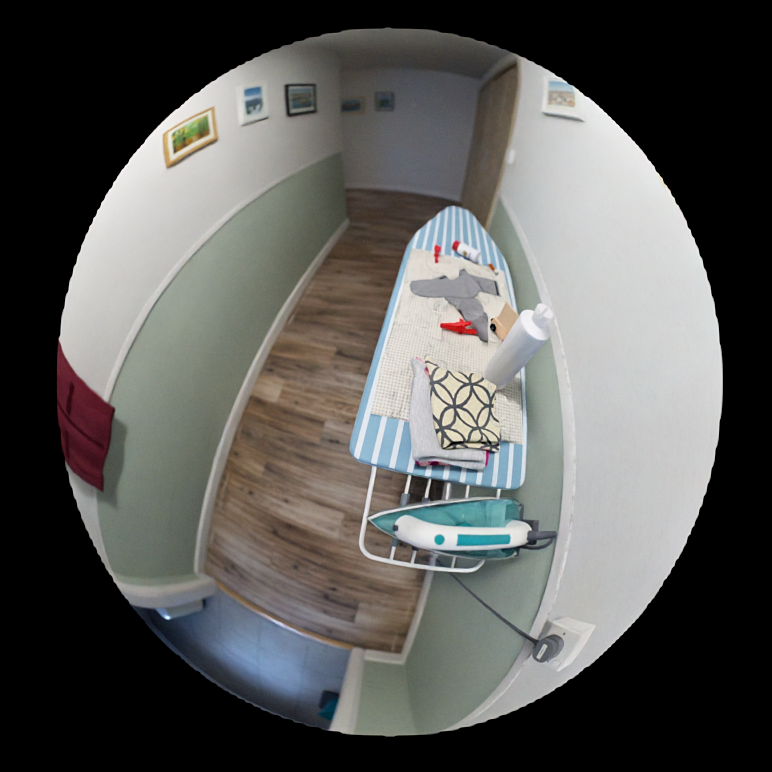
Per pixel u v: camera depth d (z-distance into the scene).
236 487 1.098
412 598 0.878
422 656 0.493
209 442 1.018
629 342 0.203
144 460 0.530
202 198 0.549
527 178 0.549
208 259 0.760
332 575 0.927
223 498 1.054
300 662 0.579
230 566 0.859
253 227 0.985
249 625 0.668
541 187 0.458
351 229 2.281
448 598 0.598
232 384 1.188
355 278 1.864
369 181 2.894
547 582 0.234
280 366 1.469
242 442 1.225
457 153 2.170
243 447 1.212
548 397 0.443
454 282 0.604
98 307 0.213
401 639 0.742
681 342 0.086
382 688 0.360
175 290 0.623
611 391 0.241
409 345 0.506
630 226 0.148
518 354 0.351
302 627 0.740
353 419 1.325
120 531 0.240
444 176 2.575
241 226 0.890
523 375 0.483
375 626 0.787
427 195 2.913
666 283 0.100
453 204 2.792
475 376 0.455
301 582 0.889
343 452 1.239
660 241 0.083
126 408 0.438
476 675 0.190
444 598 0.630
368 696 0.284
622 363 0.219
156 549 0.459
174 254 0.546
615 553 0.126
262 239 1.106
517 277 0.705
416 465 0.396
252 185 0.812
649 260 0.127
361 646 0.708
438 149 2.190
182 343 0.744
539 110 0.256
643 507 0.113
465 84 1.028
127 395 0.444
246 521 1.014
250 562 0.900
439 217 0.815
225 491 1.076
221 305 0.956
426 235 0.731
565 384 0.375
